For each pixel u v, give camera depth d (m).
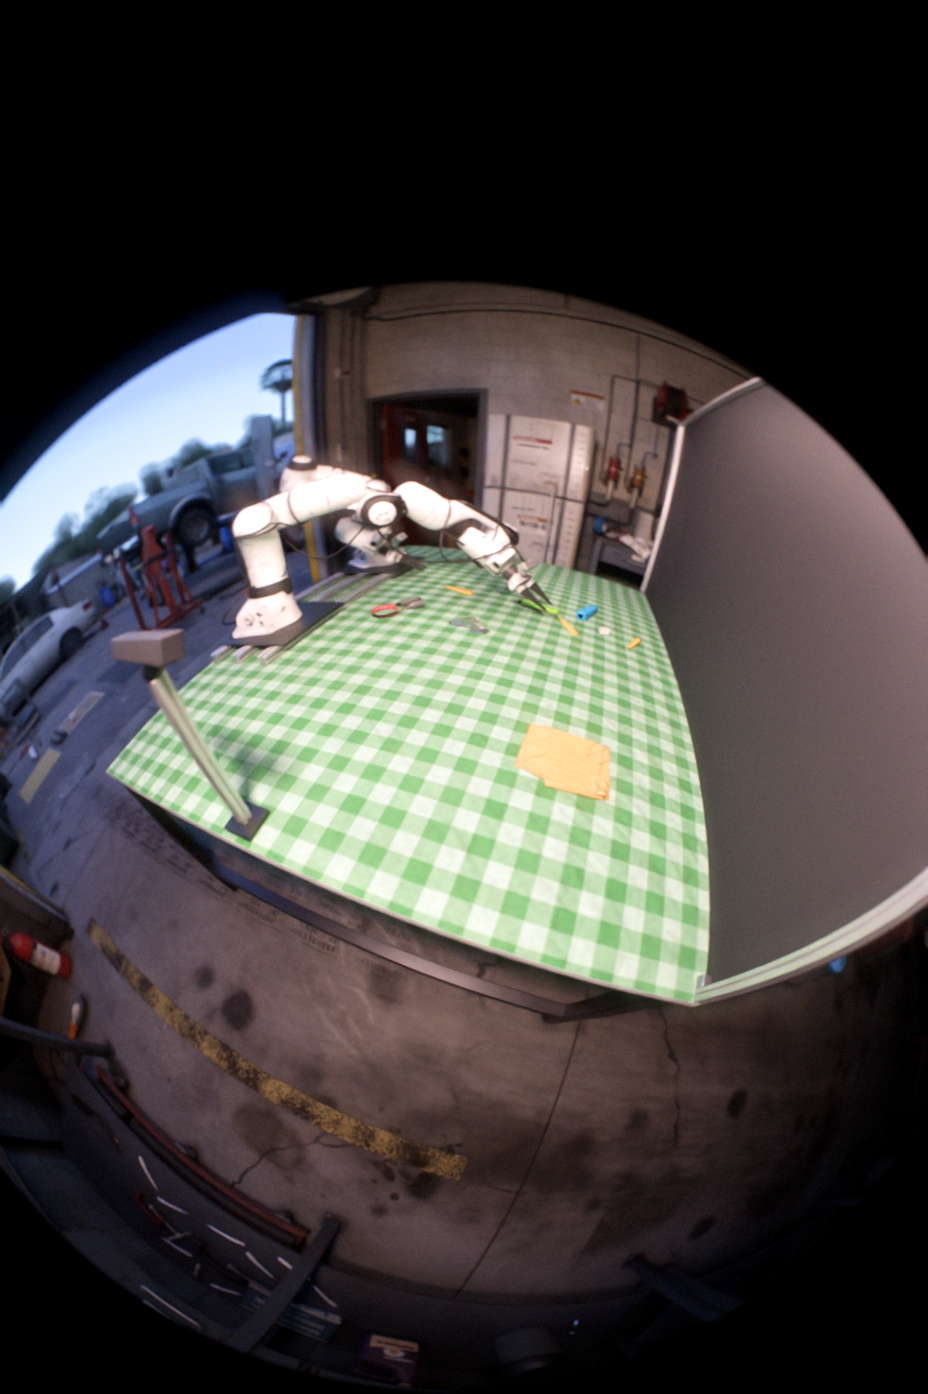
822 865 0.214
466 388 0.940
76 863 1.196
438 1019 0.995
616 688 0.720
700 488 0.476
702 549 0.565
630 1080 0.860
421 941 1.130
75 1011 0.754
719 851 0.449
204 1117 0.723
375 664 0.732
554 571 1.276
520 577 0.813
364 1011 0.999
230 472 2.757
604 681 0.732
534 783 0.549
